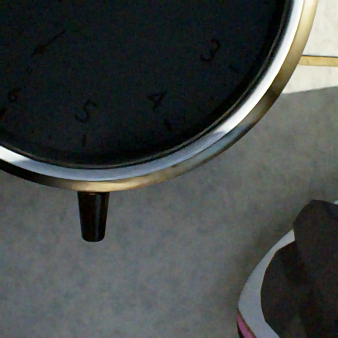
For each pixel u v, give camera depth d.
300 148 0.196
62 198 0.196
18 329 0.202
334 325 0.075
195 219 0.199
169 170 0.145
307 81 0.193
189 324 0.204
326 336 0.078
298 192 0.198
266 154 0.196
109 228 0.198
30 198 0.196
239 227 0.200
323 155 0.197
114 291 0.201
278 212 0.199
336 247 0.081
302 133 0.196
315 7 0.138
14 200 0.195
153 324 0.204
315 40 0.191
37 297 0.201
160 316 0.203
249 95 0.138
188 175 0.196
